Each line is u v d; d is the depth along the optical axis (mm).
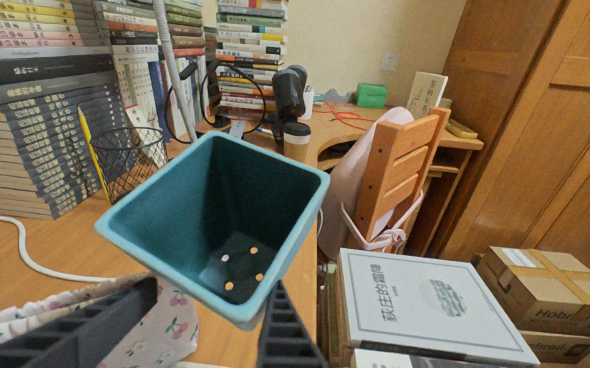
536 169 942
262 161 159
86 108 427
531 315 868
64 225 389
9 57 314
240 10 777
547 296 843
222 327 272
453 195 1114
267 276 103
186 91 763
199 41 795
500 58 920
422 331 289
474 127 1024
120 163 520
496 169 949
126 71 525
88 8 414
